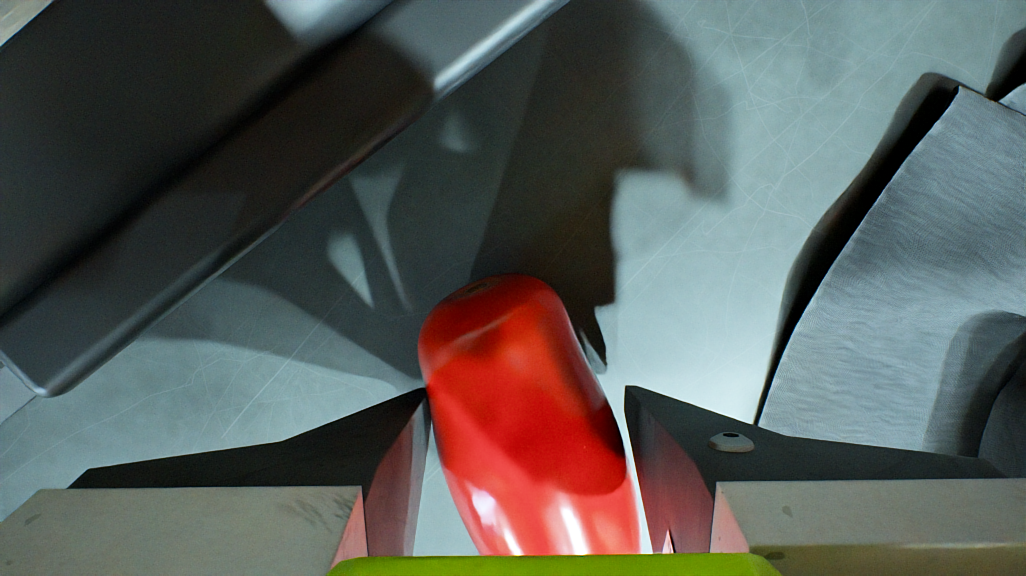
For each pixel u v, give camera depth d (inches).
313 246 5.37
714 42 5.16
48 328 3.55
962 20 5.22
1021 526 2.67
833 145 5.40
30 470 5.69
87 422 5.61
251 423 5.69
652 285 5.60
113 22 2.86
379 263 5.43
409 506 4.27
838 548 2.58
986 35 5.26
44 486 5.73
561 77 5.16
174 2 2.89
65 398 5.55
